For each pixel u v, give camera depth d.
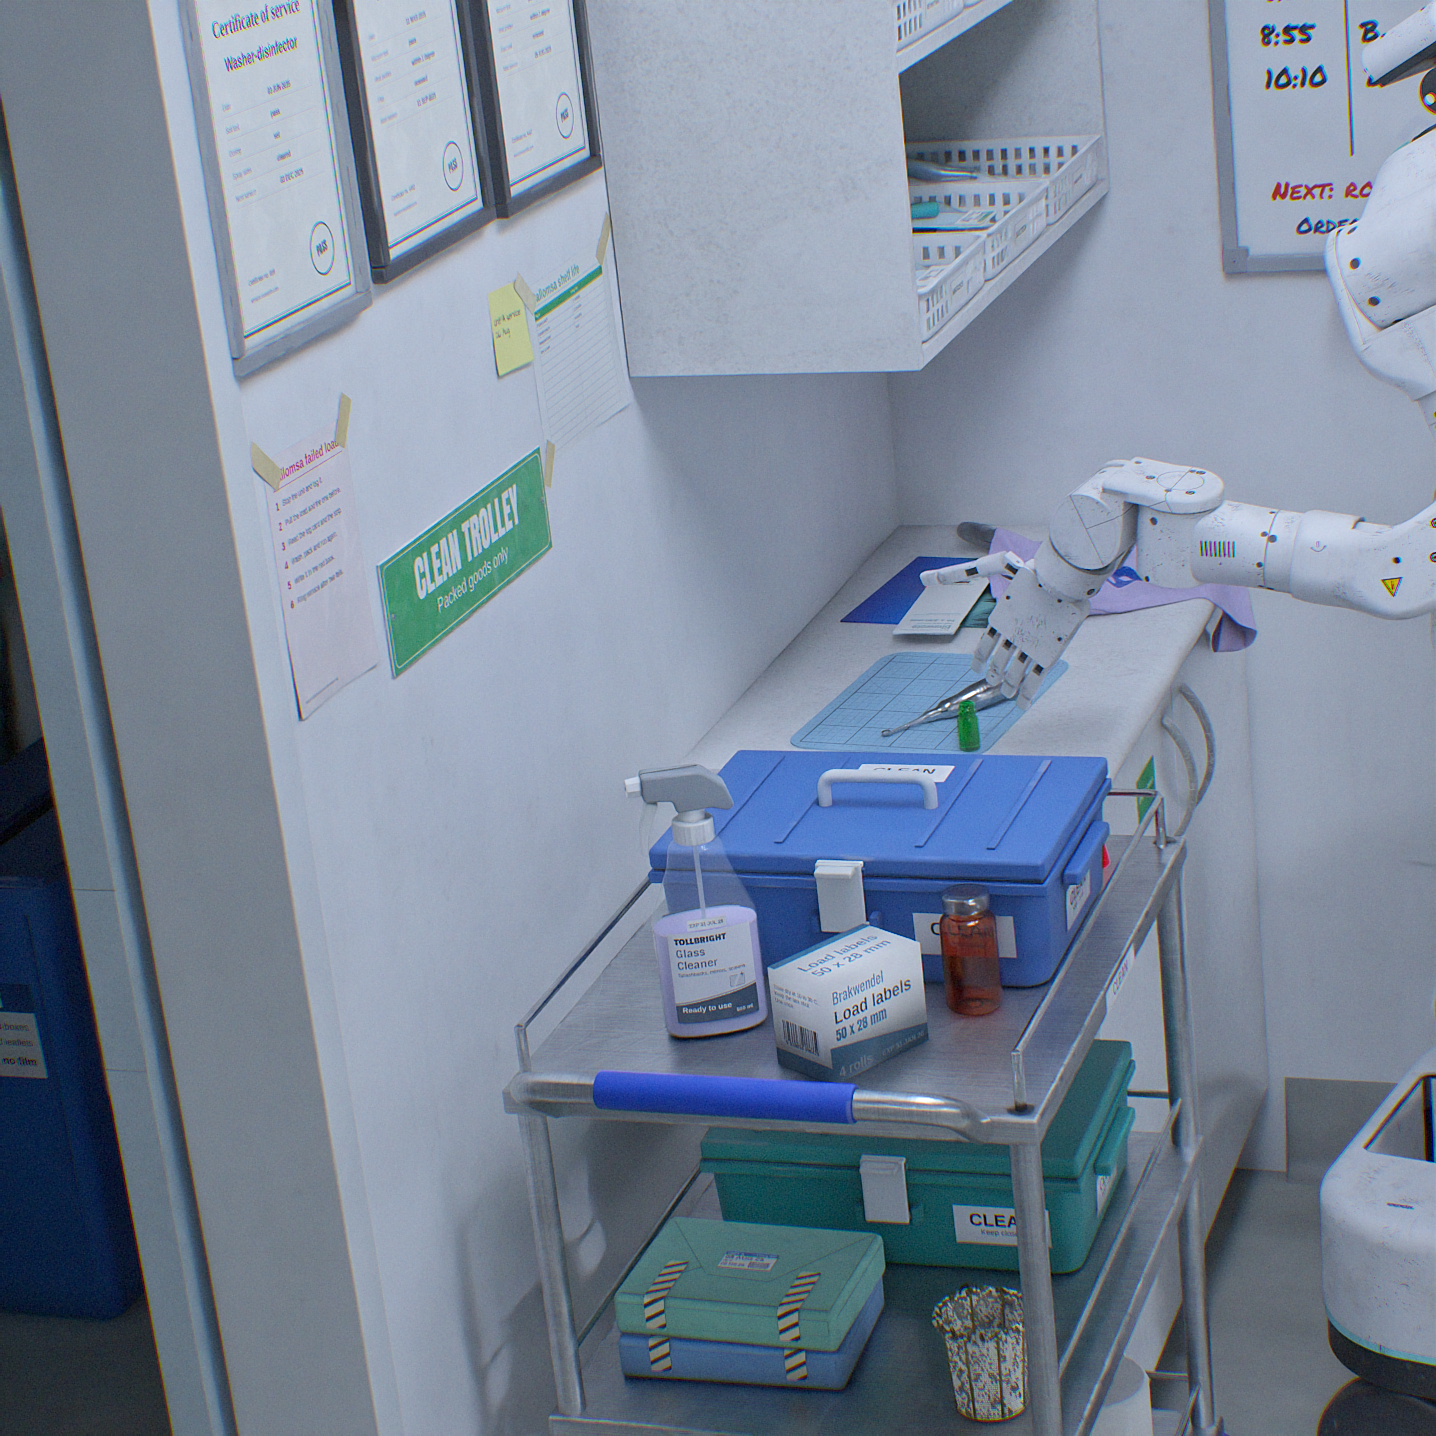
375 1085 2.757
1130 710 3.430
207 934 2.634
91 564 2.548
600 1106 2.668
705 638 3.496
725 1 3.108
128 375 2.479
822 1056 2.739
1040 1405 2.742
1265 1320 3.956
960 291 3.308
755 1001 2.853
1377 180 3.102
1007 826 2.899
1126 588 3.788
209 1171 2.717
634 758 3.306
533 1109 2.797
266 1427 2.792
